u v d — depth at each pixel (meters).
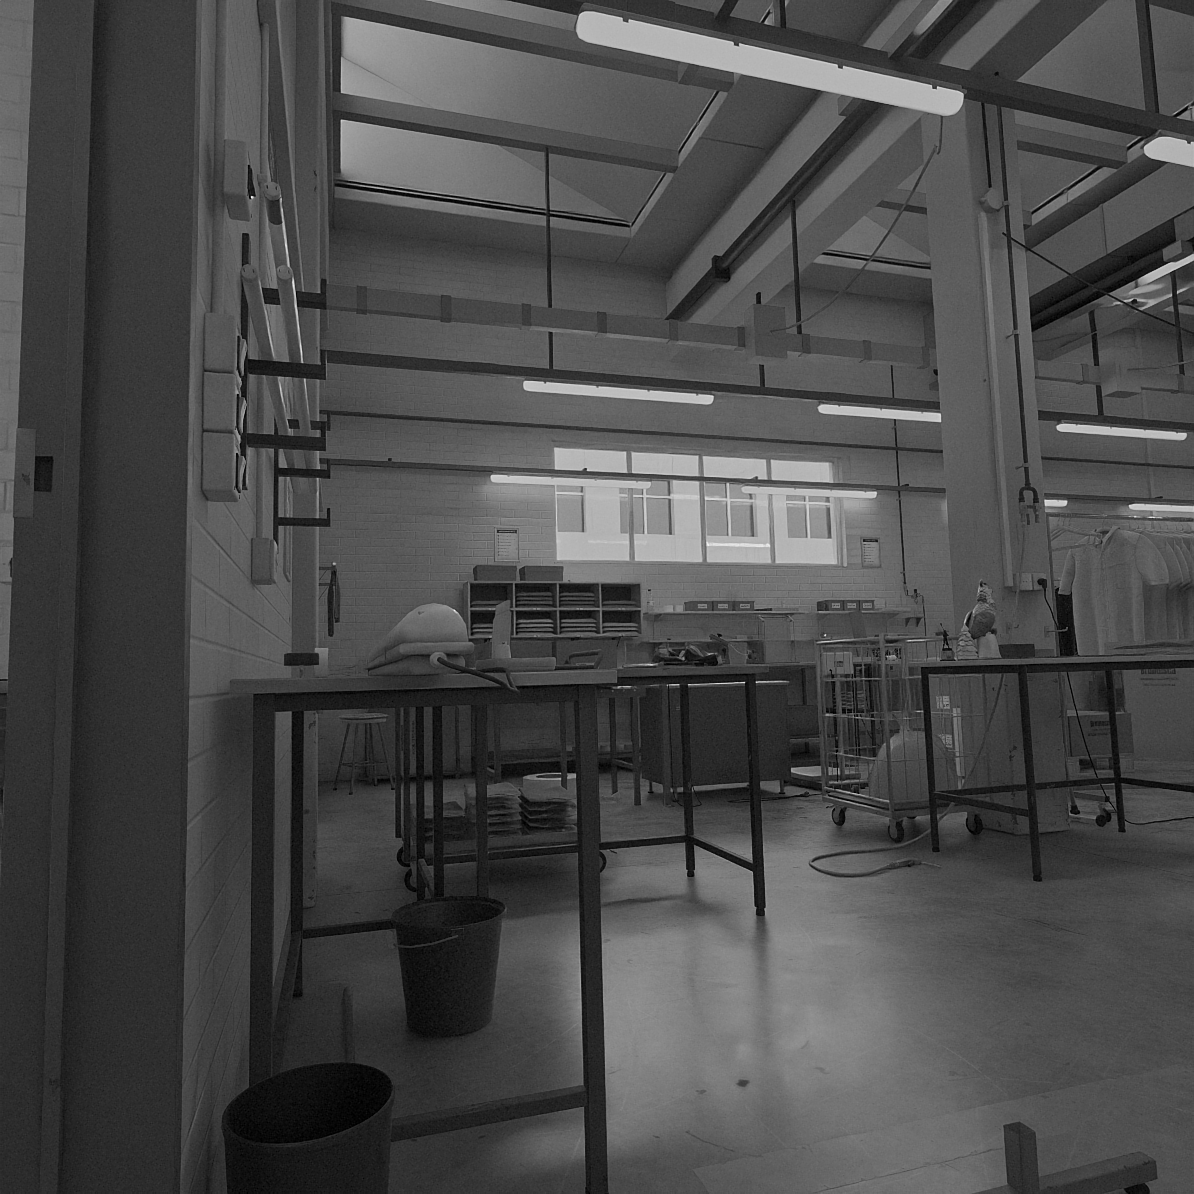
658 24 2.851
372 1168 1.039
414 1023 1.990
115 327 0.956
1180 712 6.946
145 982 0.902
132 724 0.922
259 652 1.903
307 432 2.003
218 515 1.252
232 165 1.141
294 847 2.275
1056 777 4.185
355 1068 1.183
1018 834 4.087
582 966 1.379
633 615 7.967
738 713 5.578
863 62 3.118
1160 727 7.115
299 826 2.284
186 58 1.008
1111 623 4.793
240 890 1.542
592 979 1.366
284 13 2.719
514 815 3.610
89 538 0.927
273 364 1.548
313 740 3.179
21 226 2.090
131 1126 0.885
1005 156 4.482
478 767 2.441
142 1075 0.893
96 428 0.940
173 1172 0.893
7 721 0.888
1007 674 4.158
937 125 4.630
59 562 0.916
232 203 1.161
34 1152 0.858
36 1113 0.862
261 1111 1.135
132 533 0.940
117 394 0.950
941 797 3.736
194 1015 1.051
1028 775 3.261
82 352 0.931
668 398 6.591
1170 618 4.756
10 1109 0.856
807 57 3.022
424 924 2.178
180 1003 0.925
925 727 3.832
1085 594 4.977
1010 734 4.130
